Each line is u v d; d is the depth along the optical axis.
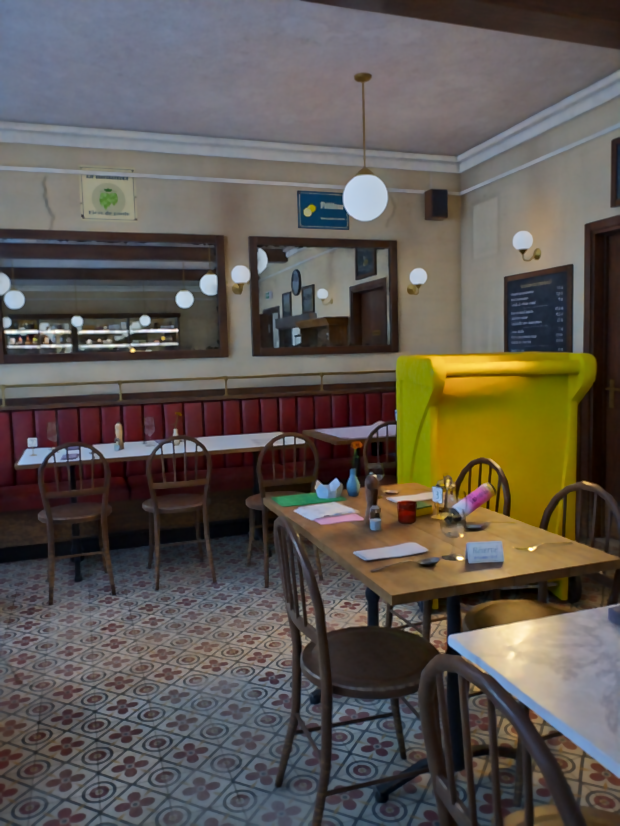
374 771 2.122
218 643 3.100
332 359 5.613
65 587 3.921
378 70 3.959
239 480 4.853
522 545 1.973
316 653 1.946
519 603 2.281
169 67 3.835
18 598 3.760
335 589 3.762
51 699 2.630
